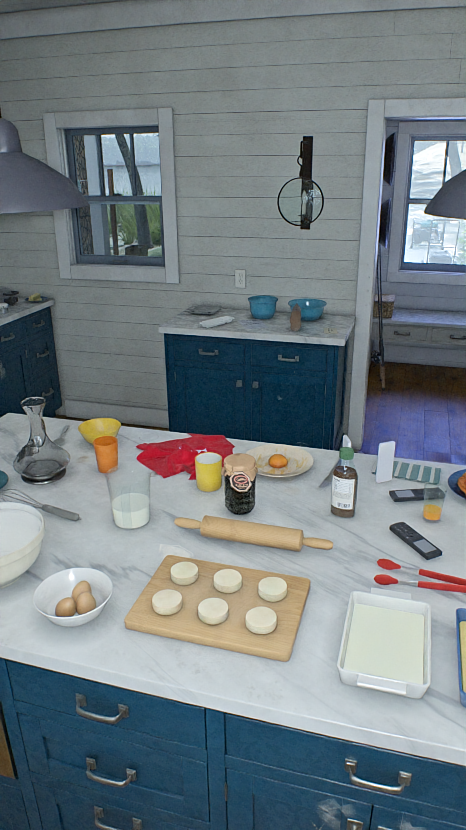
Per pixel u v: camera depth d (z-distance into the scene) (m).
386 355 5.963
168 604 1.306
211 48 3.519
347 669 1.168
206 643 1.247
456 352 5.764
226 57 3.515
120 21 3.581
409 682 1.100
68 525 1.671
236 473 1.644
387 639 1.240
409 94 3.327
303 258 3.825
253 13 3.372
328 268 3.805
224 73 3.551
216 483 1.828
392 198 5.422
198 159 3.778
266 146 3.639
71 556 1.539
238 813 1.293
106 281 4.263
